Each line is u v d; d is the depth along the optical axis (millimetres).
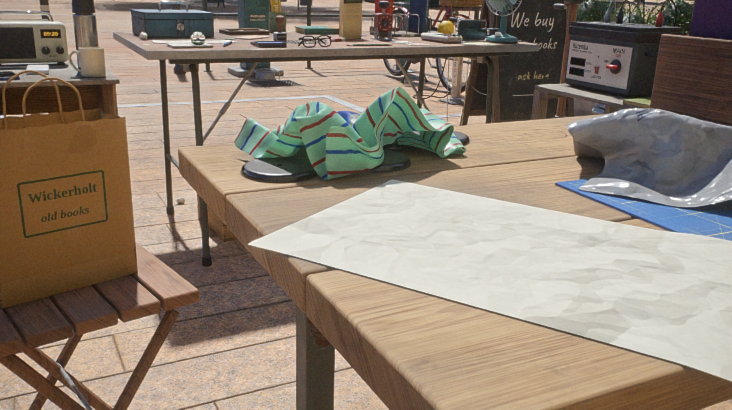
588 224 647
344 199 701
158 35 2495
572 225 644
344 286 504
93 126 1130
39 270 1129
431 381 389
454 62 5754
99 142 1143
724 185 696
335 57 2471
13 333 1030
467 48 2620
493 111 4056
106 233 1190
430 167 831
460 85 5807
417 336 437
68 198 1131
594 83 2540
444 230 620
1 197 1062
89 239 1172
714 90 1100
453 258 558
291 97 5823
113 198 1183
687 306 487
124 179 1187
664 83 1181
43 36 2558
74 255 1162
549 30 4157
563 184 768
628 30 2377
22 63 2632
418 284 507
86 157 1135
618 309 480
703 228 642
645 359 420
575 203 712
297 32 2951
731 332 453
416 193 724
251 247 642
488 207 687
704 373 422
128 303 1133
